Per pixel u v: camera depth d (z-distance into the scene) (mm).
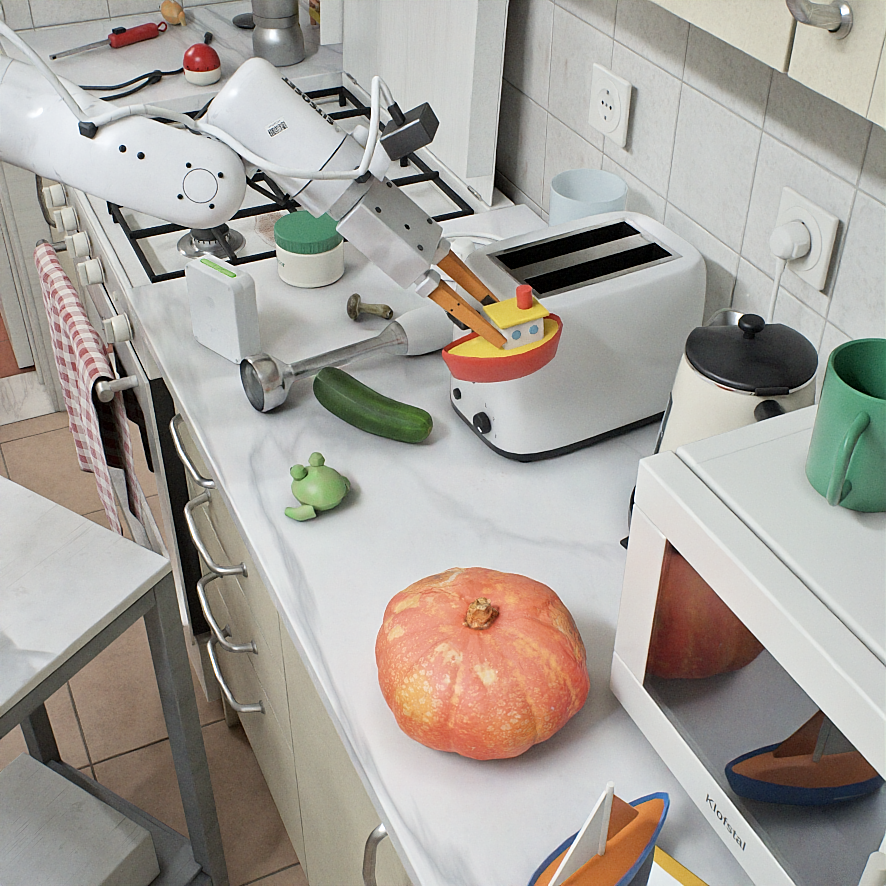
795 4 646
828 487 793
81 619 1333
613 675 1024
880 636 744
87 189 980
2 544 1428
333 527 1223
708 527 826
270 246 1787
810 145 1211
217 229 1736
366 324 1526
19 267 2677
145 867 1707
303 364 1381
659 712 962
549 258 1319
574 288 1227
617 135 1498
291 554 1191
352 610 1132
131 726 2144
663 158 1454
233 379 1429
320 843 1544
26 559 1408
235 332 1420
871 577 785
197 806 1658
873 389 857
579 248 1333
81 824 1696
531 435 1279
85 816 1707
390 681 978
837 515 834
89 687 2214
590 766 993
